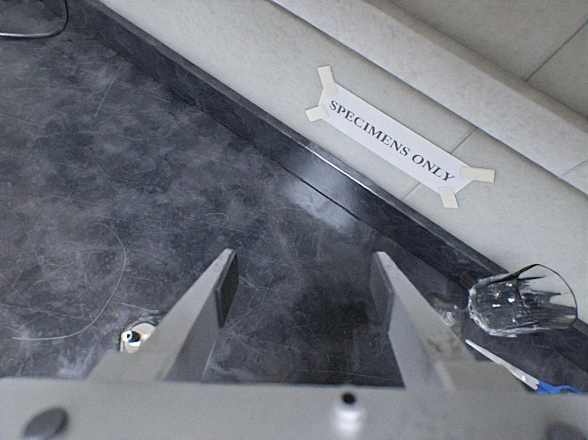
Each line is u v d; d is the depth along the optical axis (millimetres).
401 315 107
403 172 373
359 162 403
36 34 484
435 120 302
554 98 235
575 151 236
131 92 482
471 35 236
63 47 494
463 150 308
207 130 478
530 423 52
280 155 457
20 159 403
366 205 429
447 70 245
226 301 129
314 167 432
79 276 358
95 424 52
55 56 483
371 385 368
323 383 359
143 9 421
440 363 77
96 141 435
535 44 218
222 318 123
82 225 383
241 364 352
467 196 346
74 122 441
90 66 488
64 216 384
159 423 52
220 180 446
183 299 108
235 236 414
